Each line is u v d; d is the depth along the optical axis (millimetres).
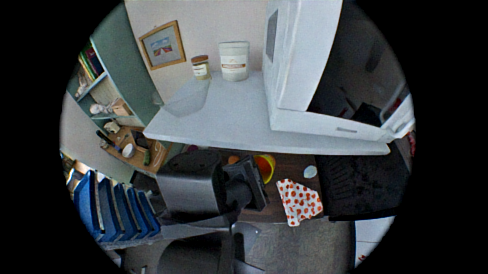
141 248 648
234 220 88
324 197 469
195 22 268
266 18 191
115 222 325
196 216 82
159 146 747
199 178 74
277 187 547
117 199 590
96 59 189
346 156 371
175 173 76
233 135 189
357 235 516
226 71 306
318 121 140
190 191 75
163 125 214
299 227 942
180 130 201
